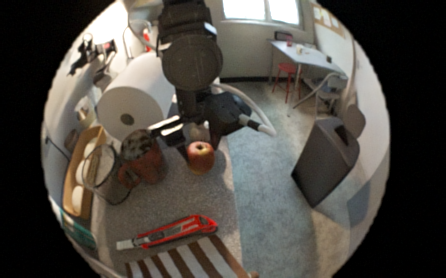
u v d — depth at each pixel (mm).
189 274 196
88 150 390
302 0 993
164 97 344
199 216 270
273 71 2178
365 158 1125
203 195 315
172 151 392
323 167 862
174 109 494
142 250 237
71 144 368
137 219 282
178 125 244
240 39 1796
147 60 362
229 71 2186
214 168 353
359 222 671
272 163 1403
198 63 148
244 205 1185
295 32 1609
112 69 754
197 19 161
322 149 837
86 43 264
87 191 293
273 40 1695
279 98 2021
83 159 392
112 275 138
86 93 535
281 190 1229
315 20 1236
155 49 192
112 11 435
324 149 819
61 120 356
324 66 1179
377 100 703
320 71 1806
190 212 293
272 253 902
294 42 1751
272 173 1340
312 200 1045
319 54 1480
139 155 351
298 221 1032
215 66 153
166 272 202
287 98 1881
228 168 351
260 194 1230
